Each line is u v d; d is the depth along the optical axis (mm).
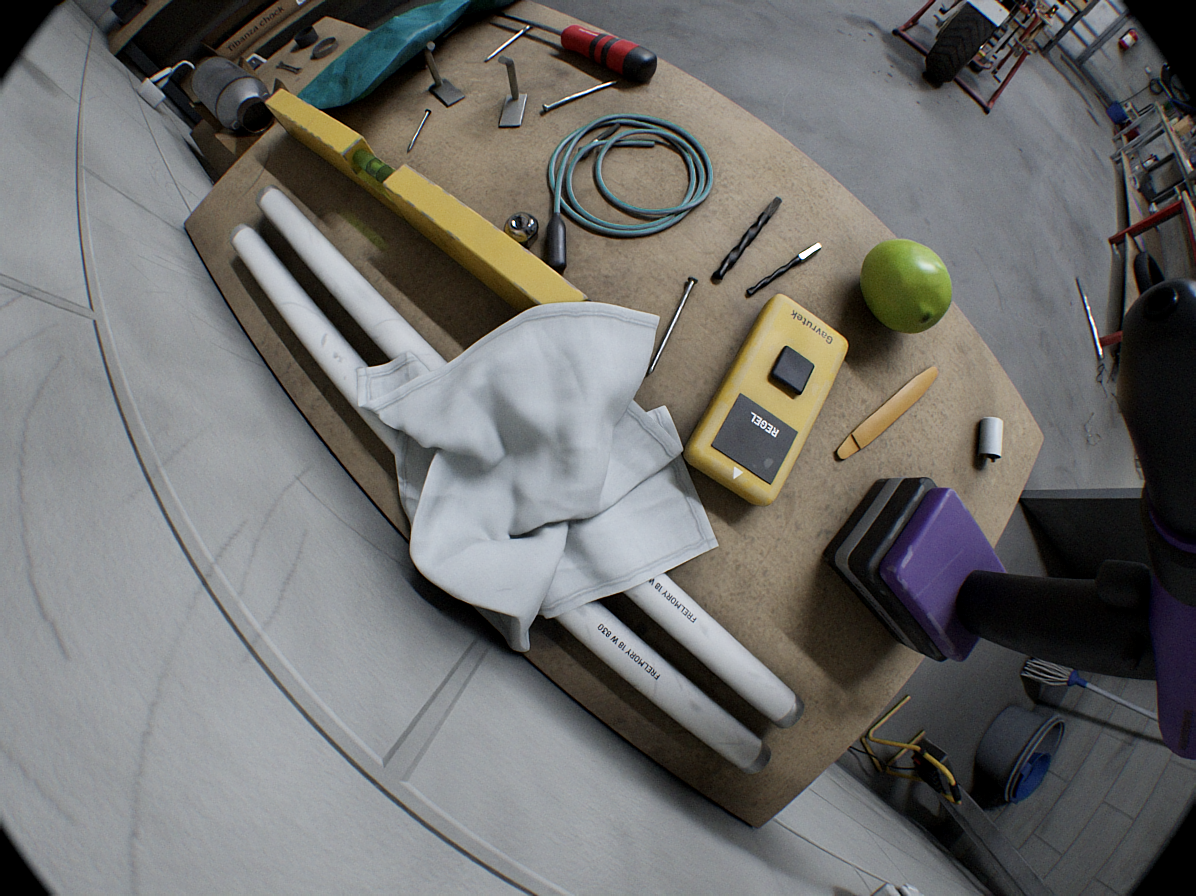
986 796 921
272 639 108
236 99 413
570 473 205
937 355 262
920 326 222
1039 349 1142
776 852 220
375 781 95
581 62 283
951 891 346
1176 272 906
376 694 129
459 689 172
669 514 252
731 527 253
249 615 107
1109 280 1188
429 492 203
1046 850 482
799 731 242
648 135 275
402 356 234
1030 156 1240
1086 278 1181
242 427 183
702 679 246
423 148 275
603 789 178
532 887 94
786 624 248
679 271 266
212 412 165
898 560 185
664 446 244
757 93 1213
